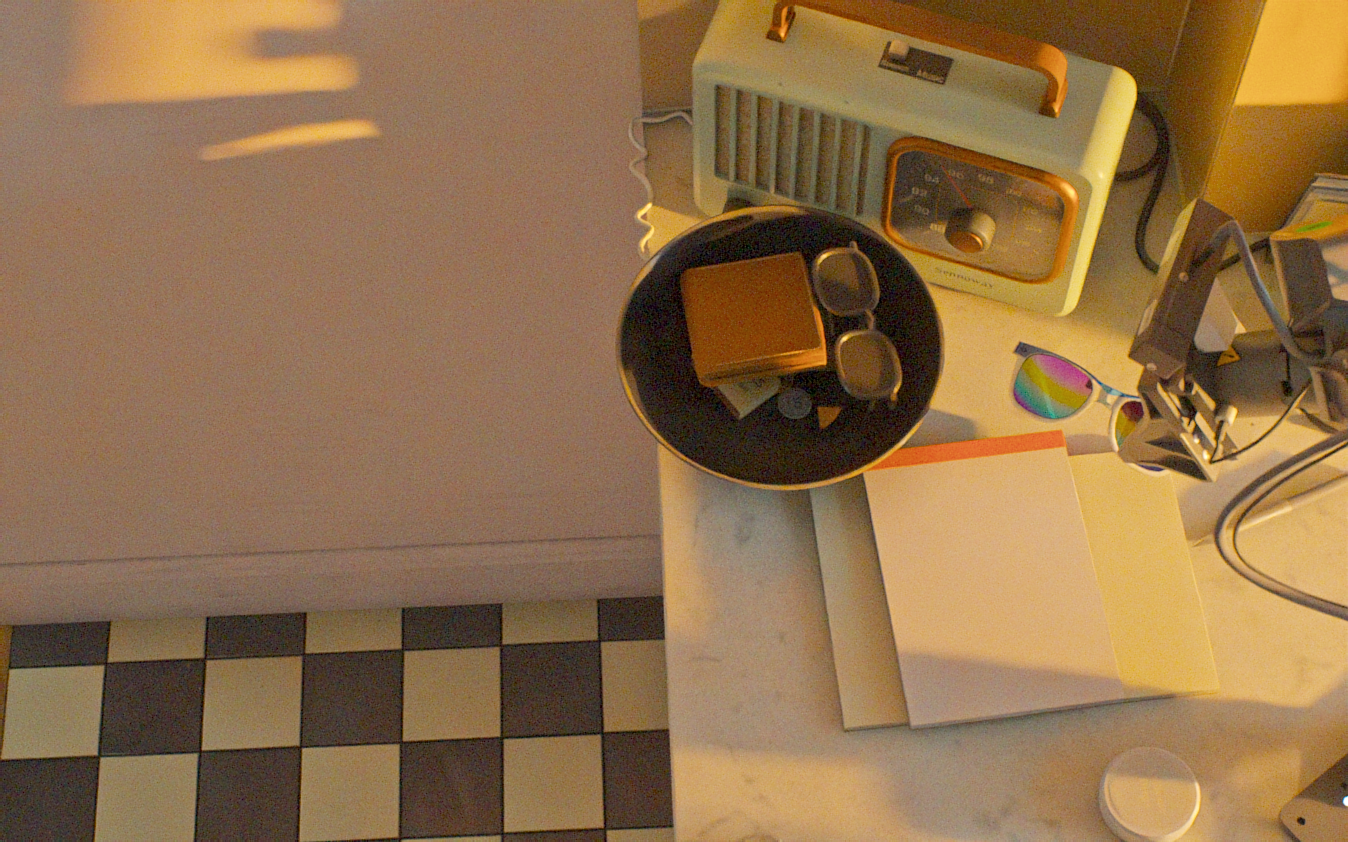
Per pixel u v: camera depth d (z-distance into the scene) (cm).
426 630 266.5
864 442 172.2
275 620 267.3
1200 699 165.6
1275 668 166.7
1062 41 184.5
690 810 162.0
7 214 199.1
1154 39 184.8
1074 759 163.6
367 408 230.6
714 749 164.1
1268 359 154.8
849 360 170.4
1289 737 164.3
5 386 223.8
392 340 219.8
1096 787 162.6
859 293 173.3
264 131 190.7
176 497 244.9
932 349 172.4
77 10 176.5
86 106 186.7
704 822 161.6
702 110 171.5
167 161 193.6
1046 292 176.4
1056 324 180.1
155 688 263.4
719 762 163.7
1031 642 165.9
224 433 233.6
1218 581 169.9
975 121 164.0
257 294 211.8
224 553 256.8
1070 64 166.3
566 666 264.4
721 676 166.7
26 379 222.8
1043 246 171.3
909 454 172.9
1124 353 178.9
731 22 168.2
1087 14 181.7
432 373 225.4
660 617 267.1
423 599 266.3
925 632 166.3
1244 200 179.6
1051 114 163.9
